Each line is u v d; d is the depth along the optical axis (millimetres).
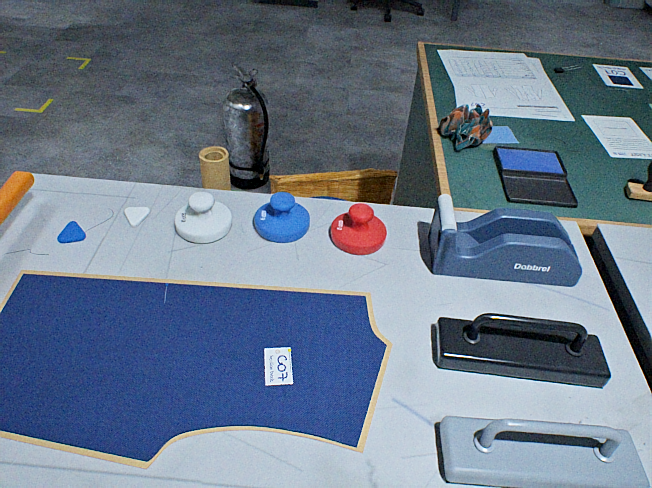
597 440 513
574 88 1190
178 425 524
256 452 512
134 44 3392
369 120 2846
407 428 539
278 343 603
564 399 574
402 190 1441
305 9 4027
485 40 3770
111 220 747
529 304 674
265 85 3077
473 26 3960
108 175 2360
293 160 2527
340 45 3563
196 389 555
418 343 619
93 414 528
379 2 4236
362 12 4048
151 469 494
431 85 1161
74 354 578
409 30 3831
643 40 3943
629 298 701
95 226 736
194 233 711
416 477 503
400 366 594
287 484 491
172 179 2364
